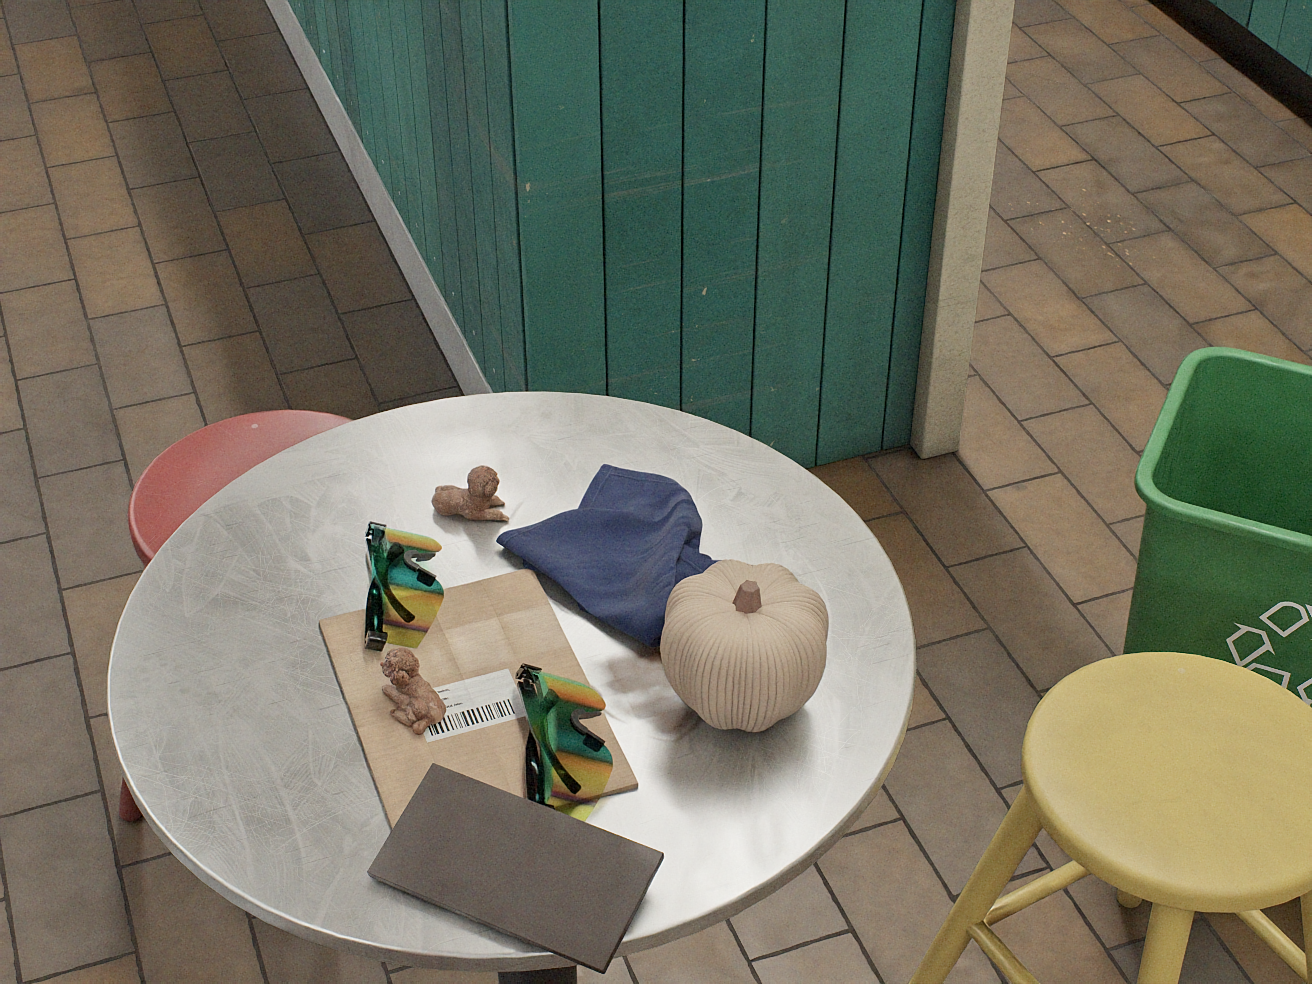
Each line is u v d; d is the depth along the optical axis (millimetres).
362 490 1589
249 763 1359
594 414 1667
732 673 1310
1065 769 1720
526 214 2327
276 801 1333
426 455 1624
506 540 1523
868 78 2386
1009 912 1962
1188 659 1824
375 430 1650
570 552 1514
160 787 1342
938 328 2627
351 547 1535
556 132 2273
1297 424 2127
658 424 1657
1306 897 1775
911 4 2343
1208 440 2182
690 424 1657
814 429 2714
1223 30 3743
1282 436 2143
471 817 1288
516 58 2196
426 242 2912
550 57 2210
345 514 1566
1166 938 1667
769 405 2656
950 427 2751
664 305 2486
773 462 1617
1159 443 1993
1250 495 2202
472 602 1479
